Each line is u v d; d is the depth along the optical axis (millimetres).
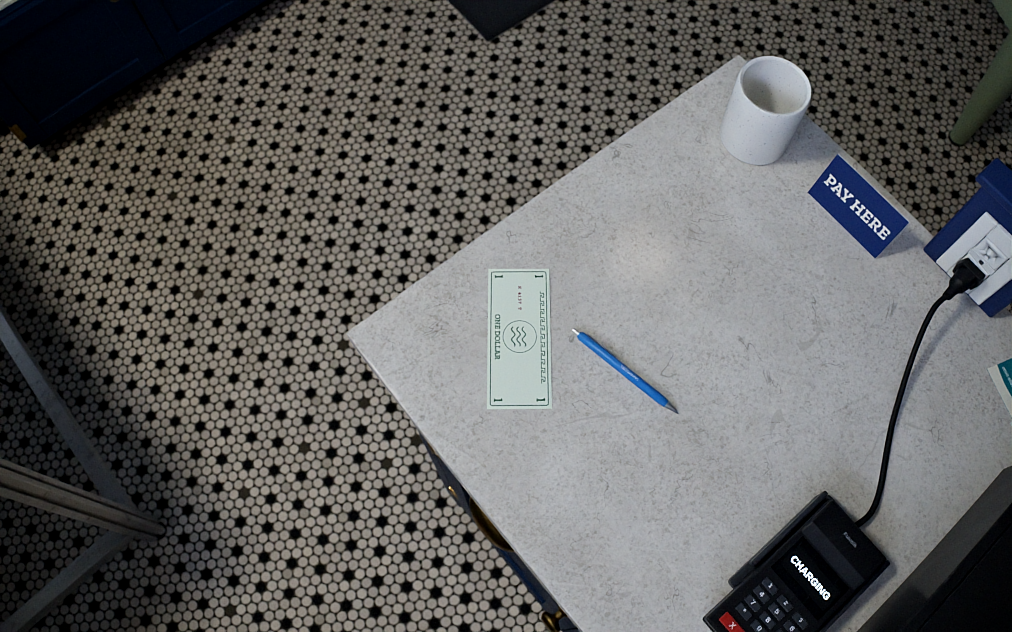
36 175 2021
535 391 829
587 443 811
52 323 1862
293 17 2223
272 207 1987
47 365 1821
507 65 2161
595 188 922
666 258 890
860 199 877
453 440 810
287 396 1804
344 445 1764
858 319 865
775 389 834
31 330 1854
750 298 873
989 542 671
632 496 791
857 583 717
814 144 951
